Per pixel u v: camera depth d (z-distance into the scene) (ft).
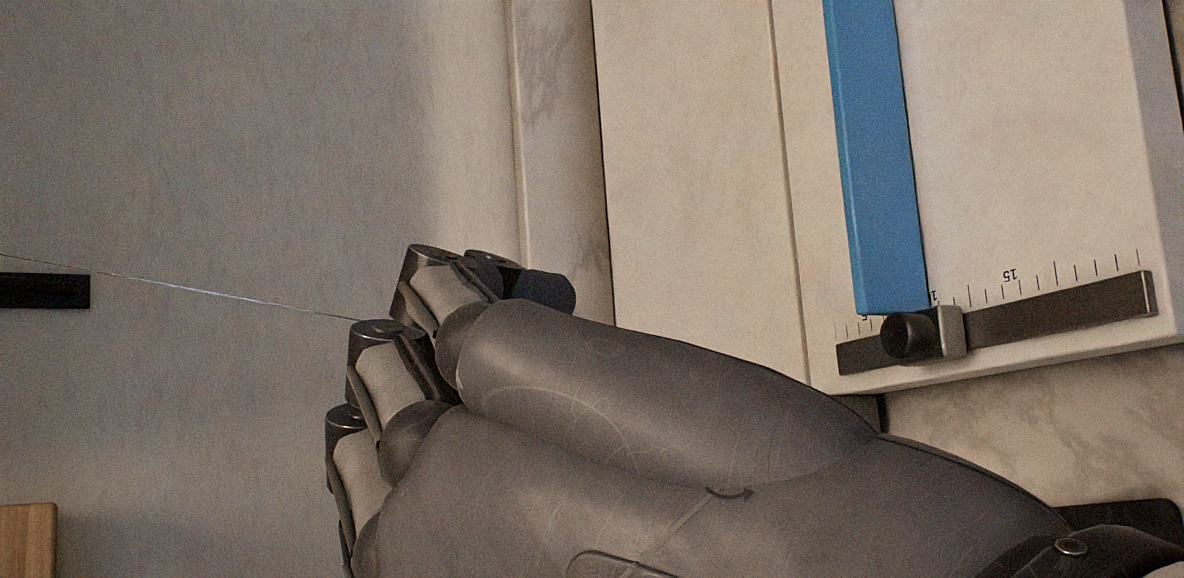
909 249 1.806
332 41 2.883
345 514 0.647
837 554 0.430
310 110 2.820
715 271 2.389
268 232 2.712
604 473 0.494
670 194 2.566
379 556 0.566
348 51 2.898
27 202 2.484
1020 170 1.654
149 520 2.474
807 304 2.100
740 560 0.446
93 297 2.508
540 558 0.495
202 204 2.654
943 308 1.703
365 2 2.947
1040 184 1.621
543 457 0.509
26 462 2.388
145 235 2.583
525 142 3.009
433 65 3.003
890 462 0.451
